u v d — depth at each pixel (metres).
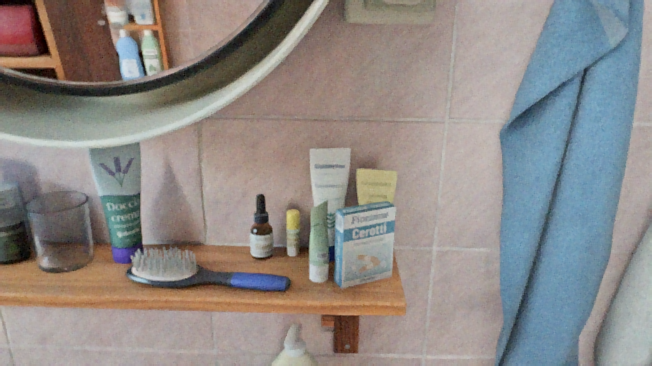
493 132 0.709
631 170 0.724
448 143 0.715
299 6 0.644
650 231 0.687
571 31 0.570
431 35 0.667
